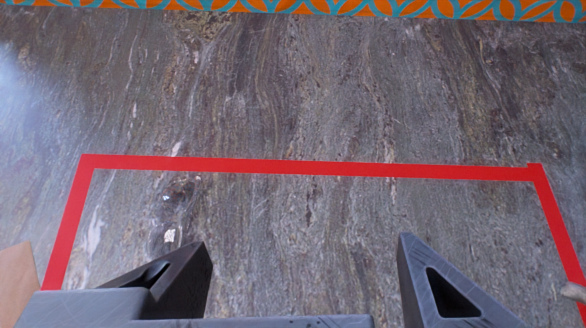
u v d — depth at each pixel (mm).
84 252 536
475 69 750
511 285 541
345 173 619
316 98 694
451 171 630
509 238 577
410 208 594
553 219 596
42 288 509
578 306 531
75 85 682
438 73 740
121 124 646
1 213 558
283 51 749
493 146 660
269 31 775
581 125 693
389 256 554
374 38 780
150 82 694
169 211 572
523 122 690
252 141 641
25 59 707
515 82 738
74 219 558
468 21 820
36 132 630
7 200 568
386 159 636
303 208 585
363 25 798
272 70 723
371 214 585
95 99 669
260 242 555
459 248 565
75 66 704
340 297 522
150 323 89
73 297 97
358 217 582
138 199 579
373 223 578
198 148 629
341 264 545
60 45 729
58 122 641
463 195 609
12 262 523
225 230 561
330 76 722
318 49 757
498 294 534
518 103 711
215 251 545
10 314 490
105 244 543
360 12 805
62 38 738
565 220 596
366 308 516
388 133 663
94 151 617
